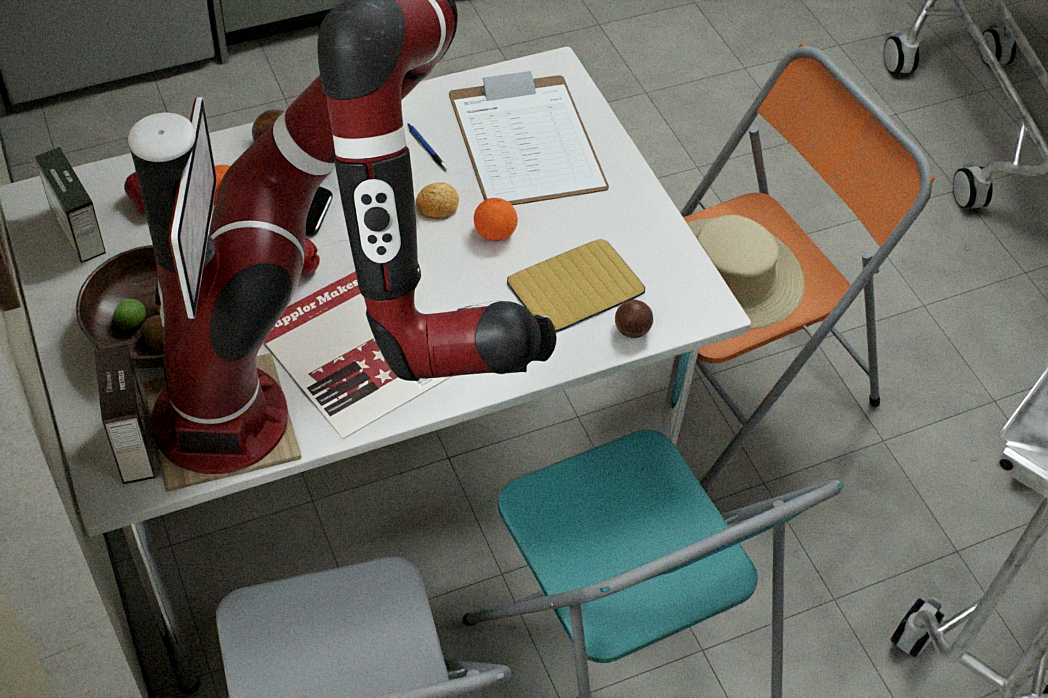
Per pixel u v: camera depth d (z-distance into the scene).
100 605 2.082
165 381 2.083
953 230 3.575
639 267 2.457
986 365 3.305
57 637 2.101
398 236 1.762
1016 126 3.836
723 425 3.162
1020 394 3.255
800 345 3.316
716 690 2.761
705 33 4.013
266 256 1.923
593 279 2.427
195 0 3.624
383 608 2.357
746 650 2.818
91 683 2.243
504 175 2.574
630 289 2.418
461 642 2.801
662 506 2.509
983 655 2.832
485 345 1.813
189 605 2.821
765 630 2.848
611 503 2.508
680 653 2.808
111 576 2.602
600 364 2.320
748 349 2.754
